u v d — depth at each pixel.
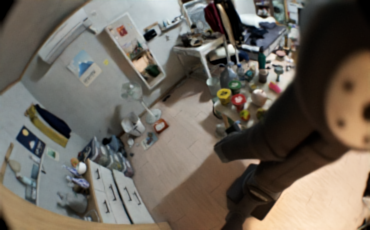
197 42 1.855
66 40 0.974
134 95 1.877
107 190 1.026
